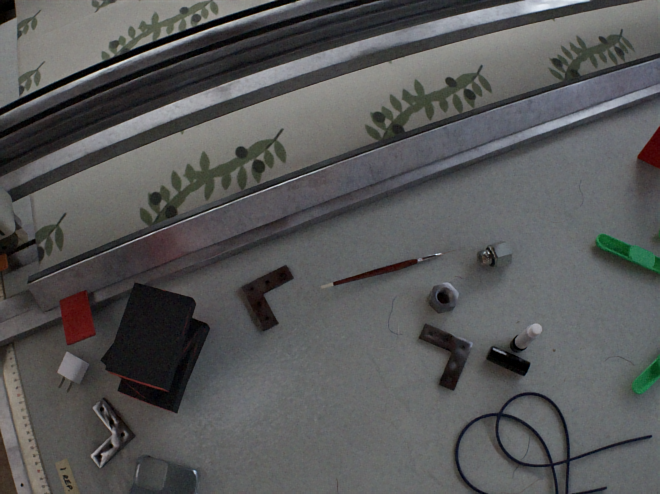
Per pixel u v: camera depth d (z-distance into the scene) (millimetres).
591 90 729
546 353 615
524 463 559
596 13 857
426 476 563
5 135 551
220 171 723
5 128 544
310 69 704
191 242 650
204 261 656
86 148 662
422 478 562
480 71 791
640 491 537
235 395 604
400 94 772
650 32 842
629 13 862
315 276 662
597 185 708
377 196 691
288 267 667
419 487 558
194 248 654
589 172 717
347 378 611
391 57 737
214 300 651
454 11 674
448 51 808
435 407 594
